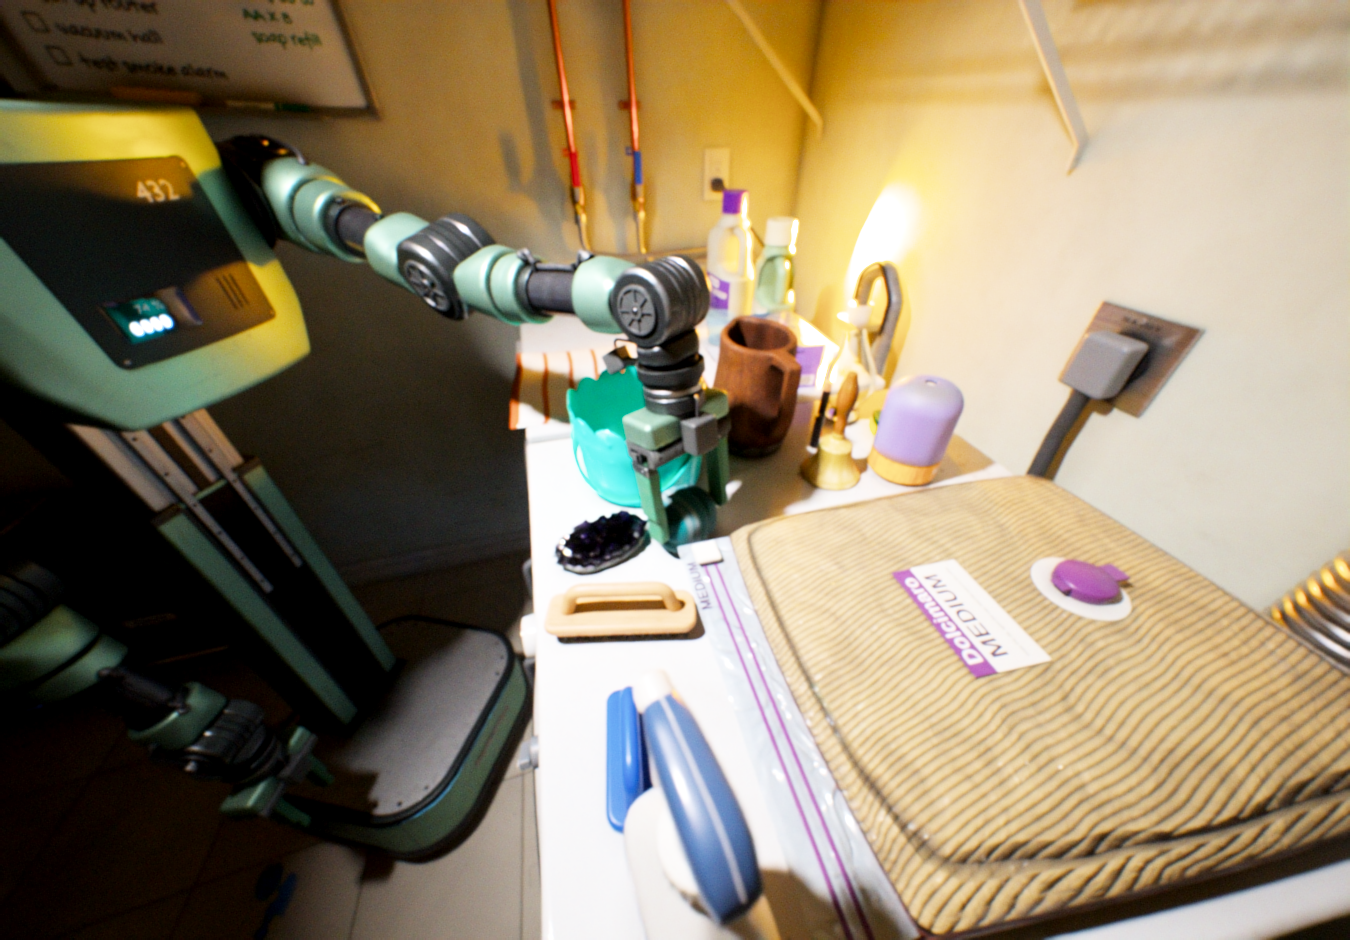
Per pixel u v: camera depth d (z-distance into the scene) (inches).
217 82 38.72
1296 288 20.61
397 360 53.24
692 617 18.64
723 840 6.13
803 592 18.33
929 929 11.87
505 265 20.36
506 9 40.18
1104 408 27.38
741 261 42.90
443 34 40.10
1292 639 17.17
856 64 41.91
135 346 20.84
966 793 13.23
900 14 36.93
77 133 18.93
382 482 61.46
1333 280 19.81
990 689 15.39
